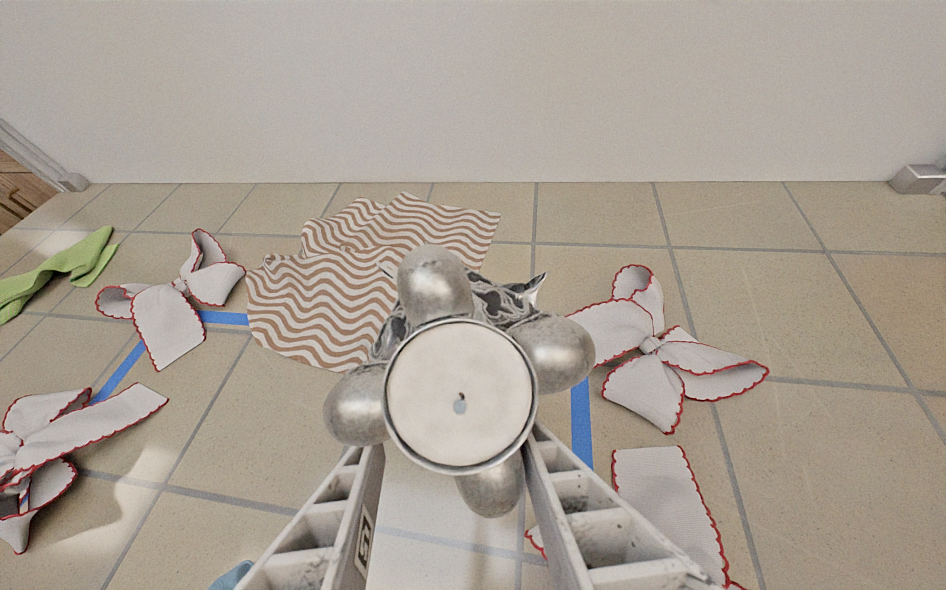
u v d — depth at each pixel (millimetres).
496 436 84
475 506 87
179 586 273
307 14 390
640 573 63
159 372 397
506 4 356
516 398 84
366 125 492
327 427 88
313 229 484
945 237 386
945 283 353
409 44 400
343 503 83
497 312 113
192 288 433
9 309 472
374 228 476
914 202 421
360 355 371
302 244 478
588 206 482
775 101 392
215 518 299
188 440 344
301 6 385
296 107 486
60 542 302
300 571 71
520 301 134
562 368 84
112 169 644
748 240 415
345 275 407
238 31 416
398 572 262
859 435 282
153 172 635
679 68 379
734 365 275
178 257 517
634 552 76
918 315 336
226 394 370
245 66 449
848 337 331
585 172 502
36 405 353
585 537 75
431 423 84
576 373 85
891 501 255
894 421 285
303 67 439
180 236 548
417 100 452
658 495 259
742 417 300
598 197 491
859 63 353
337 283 402
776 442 285
